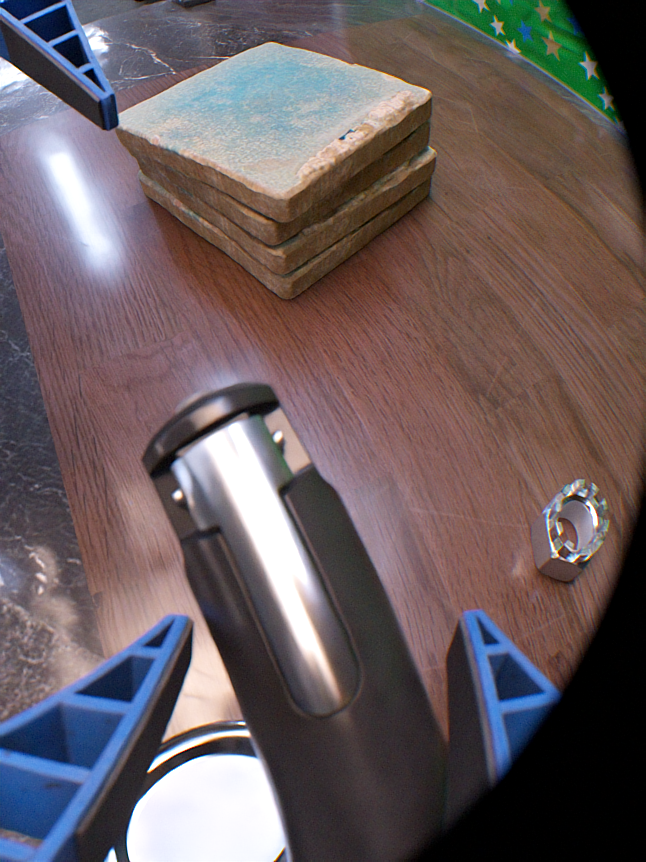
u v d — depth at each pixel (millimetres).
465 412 278
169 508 103
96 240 502
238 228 387
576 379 244
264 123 371
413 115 325
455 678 64
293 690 69
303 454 94
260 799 116
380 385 318
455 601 217
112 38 803
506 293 309
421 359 314
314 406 330
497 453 252
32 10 176
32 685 288
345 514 87
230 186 356
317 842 57
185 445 101
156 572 305
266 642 78
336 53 581
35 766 64
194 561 94
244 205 361
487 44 504
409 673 67
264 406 100
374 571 81
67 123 657
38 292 486
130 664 88
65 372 422
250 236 379
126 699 89
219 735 140
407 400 303
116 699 87
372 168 345
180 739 146
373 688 66
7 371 446
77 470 367
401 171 357
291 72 410
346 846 52
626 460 193
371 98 345
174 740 147
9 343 465
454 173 396
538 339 276
